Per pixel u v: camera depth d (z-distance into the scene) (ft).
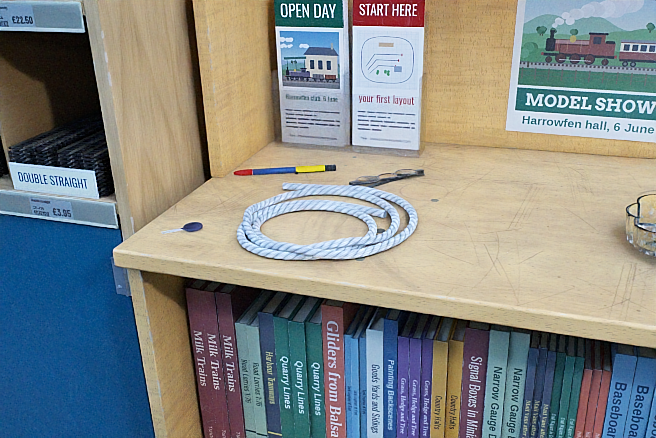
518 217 2.487
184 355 2.796
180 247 2.345
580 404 2.326
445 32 3.084
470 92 3.153
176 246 2.353
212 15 2.718
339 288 2.102
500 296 1.987
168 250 2.326
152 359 2.588
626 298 1.956
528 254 2.221
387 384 2.551
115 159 2.480
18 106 2.797
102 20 2.283
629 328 1.845
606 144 3.046
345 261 2.215
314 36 3.099
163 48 2.639
